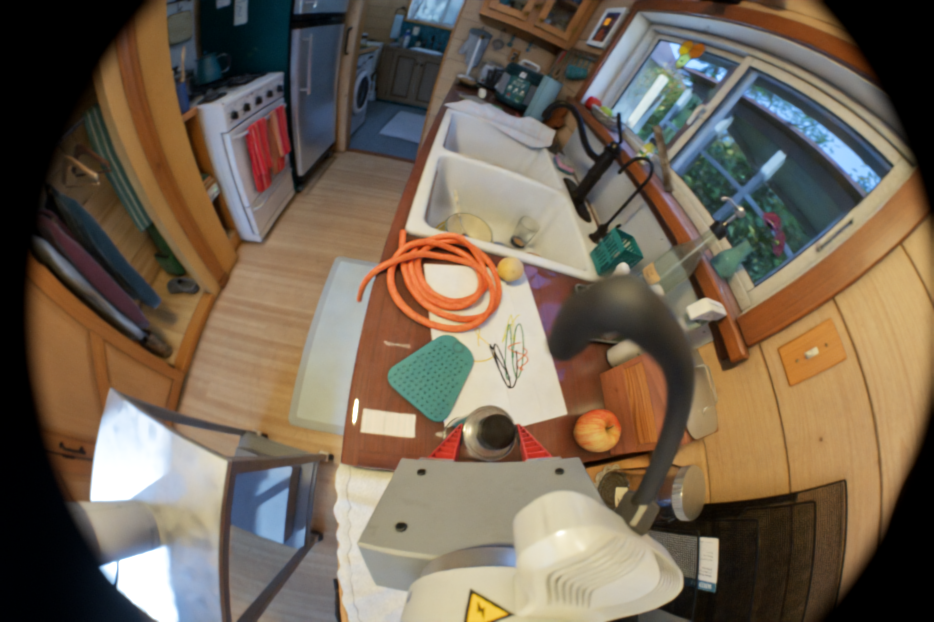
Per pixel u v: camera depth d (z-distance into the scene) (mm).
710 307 308
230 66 545
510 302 476
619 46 675
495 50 1269
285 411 915
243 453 550
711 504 278
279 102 855
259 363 954
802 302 211
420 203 511
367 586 200
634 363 394
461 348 388
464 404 354
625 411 388
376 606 187
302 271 1262
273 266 1199
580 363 468
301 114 1038
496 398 376
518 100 1159
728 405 330
